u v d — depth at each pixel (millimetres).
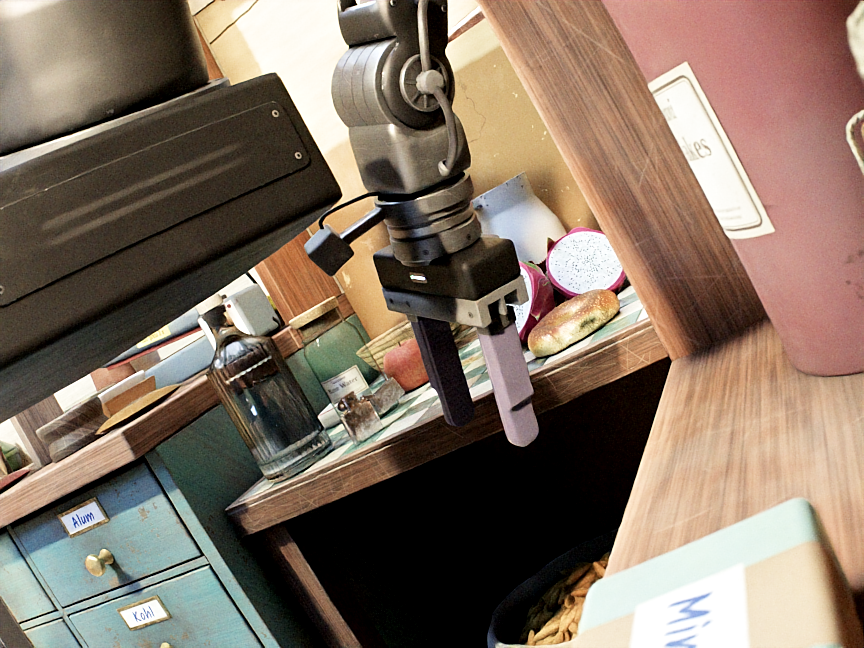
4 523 1060
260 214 457
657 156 408
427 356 719
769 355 358
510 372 663
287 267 1392
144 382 1270
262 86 480
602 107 410
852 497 217
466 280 621
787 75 264
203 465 1048
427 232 635
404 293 686
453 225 638
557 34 408
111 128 417
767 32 263
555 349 909
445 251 639
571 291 1049
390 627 1208
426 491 1450
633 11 293
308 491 994
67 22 418
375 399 1015
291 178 475
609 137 412
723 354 394
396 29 594
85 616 1103
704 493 270
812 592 143
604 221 422
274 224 462
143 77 444
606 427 1438
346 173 1458
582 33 404
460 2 1341
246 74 1467
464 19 1017
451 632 1326
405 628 1236
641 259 422
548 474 1485
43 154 390
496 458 1505
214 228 437
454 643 1319
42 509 1167
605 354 860
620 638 162
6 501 1047
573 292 1048
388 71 591
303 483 993
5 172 376
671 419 350
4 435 1823
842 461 239
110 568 1063
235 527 1037
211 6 1456
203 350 1294
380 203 639
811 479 239
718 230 408
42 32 415
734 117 280
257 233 454
